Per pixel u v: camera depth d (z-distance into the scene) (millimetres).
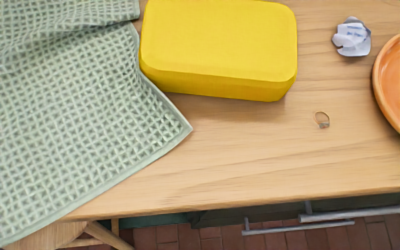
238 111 423
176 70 372
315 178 402
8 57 395
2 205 365
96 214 373
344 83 446
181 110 418
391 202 900
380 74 439
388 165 413
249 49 383
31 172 379
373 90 424
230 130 414
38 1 451
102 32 442
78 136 396
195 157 400
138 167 389
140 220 1140
